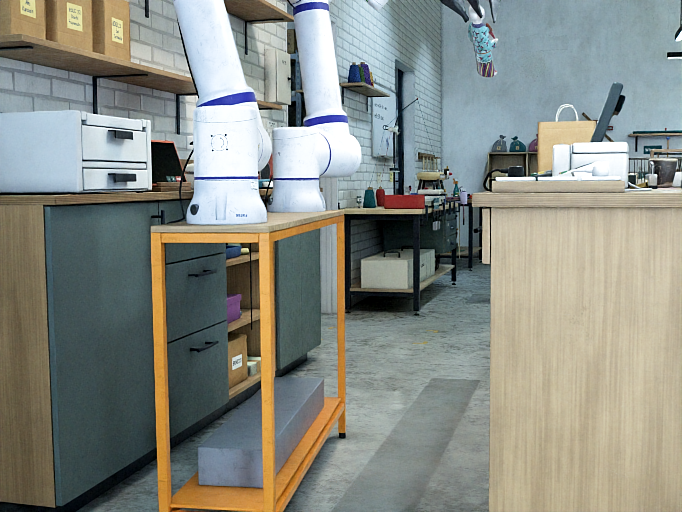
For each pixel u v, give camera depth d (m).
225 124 2.087
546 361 1.947
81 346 2.372
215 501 2.142
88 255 2.400
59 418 2.273
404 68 8.694
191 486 2.249
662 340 1.878
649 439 1.902
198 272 3.100
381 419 3.434
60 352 2.274
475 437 3.179
